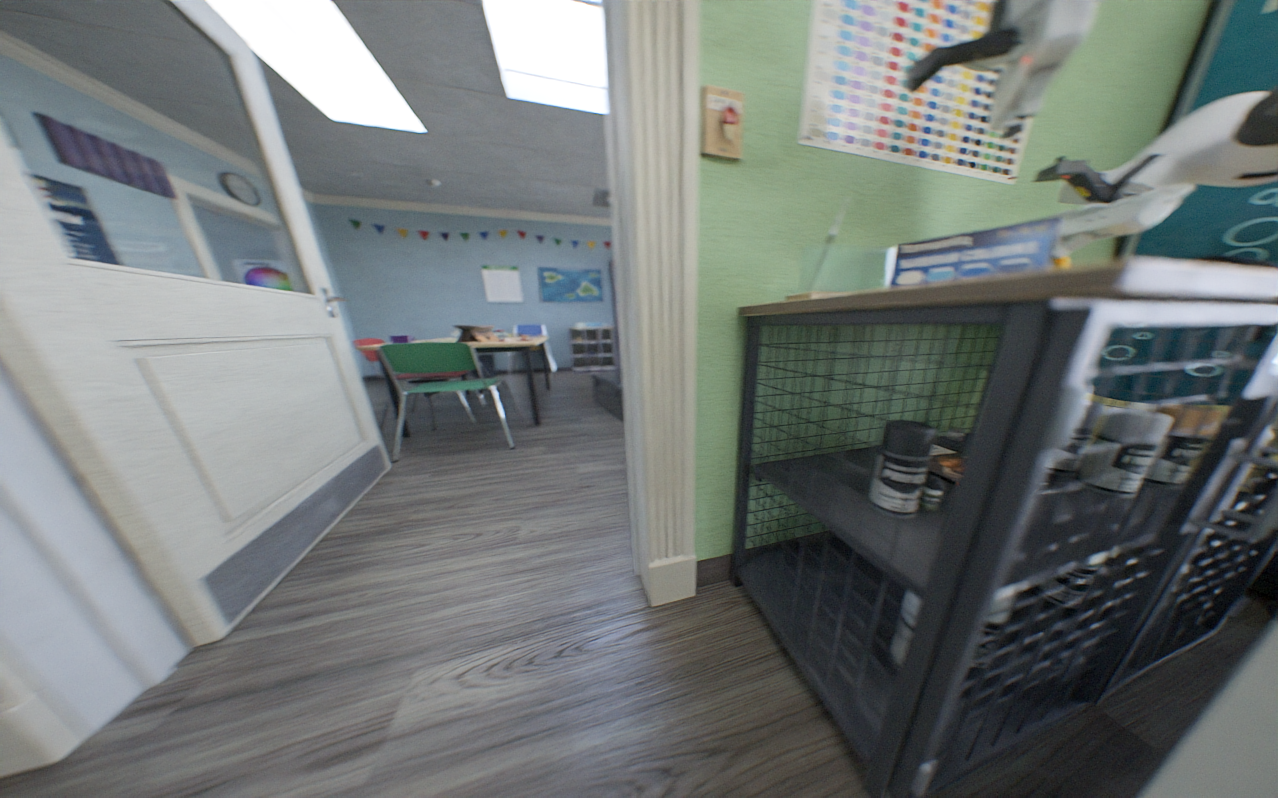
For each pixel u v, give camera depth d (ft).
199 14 2.862
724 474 2.484
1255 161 1.468
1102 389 0.860
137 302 2.084
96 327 1.867
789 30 1.722
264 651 2.212
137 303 2.083
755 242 2.012
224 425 2.551
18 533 1.604
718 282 2.019
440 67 5.873
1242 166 1.509
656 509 2.345
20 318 1.592
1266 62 2.284
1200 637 2.025
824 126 1.918
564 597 2.630
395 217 12.318
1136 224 1.586
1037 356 0.808
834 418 2.642
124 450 1.909
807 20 1.732
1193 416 1.828
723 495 2.544
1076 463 2.094
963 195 2.358
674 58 1.565
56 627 1.685
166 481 2.094
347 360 4.332
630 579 2.810
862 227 2.197
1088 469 1.948
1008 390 0.859
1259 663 0.648
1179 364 0.940
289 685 1.999
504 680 2.015
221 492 2.451
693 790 1.530
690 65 1.565
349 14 4.870
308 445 3.419
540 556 3.103
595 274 14.890
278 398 3.119
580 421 7.518
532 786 1.549
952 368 2.873
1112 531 1.561
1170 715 1.803
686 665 2.094
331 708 1.876
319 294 3.949
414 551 3.190
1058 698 1.703
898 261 1.667
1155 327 2.832
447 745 1.704
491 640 2.274
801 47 1.762
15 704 1.561
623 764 1.624
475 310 13.982
